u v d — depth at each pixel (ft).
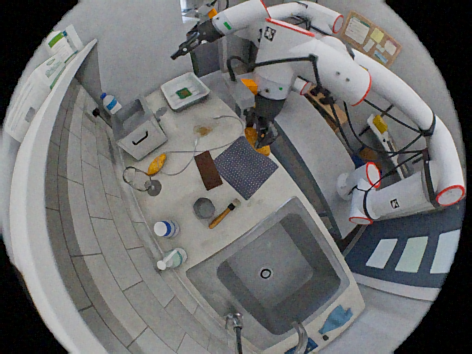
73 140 0.887
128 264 0.952
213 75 6.635
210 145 2.072
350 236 4.342
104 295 0.492
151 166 1.818
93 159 1.206
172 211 1.815
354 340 0.716
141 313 0.650
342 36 2.167
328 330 1.125
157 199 1.857
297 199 1.843
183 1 5.973
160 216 1.794
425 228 1.233
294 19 2.965
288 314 1.657
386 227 3.149
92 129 1.364
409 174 2.279
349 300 1.345
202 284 1.547
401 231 2.264
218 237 1.731
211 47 7.836
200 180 1.930
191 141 2.094
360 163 4.233
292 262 2.345
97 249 0.712
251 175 1.939
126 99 2.173
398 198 0.764
